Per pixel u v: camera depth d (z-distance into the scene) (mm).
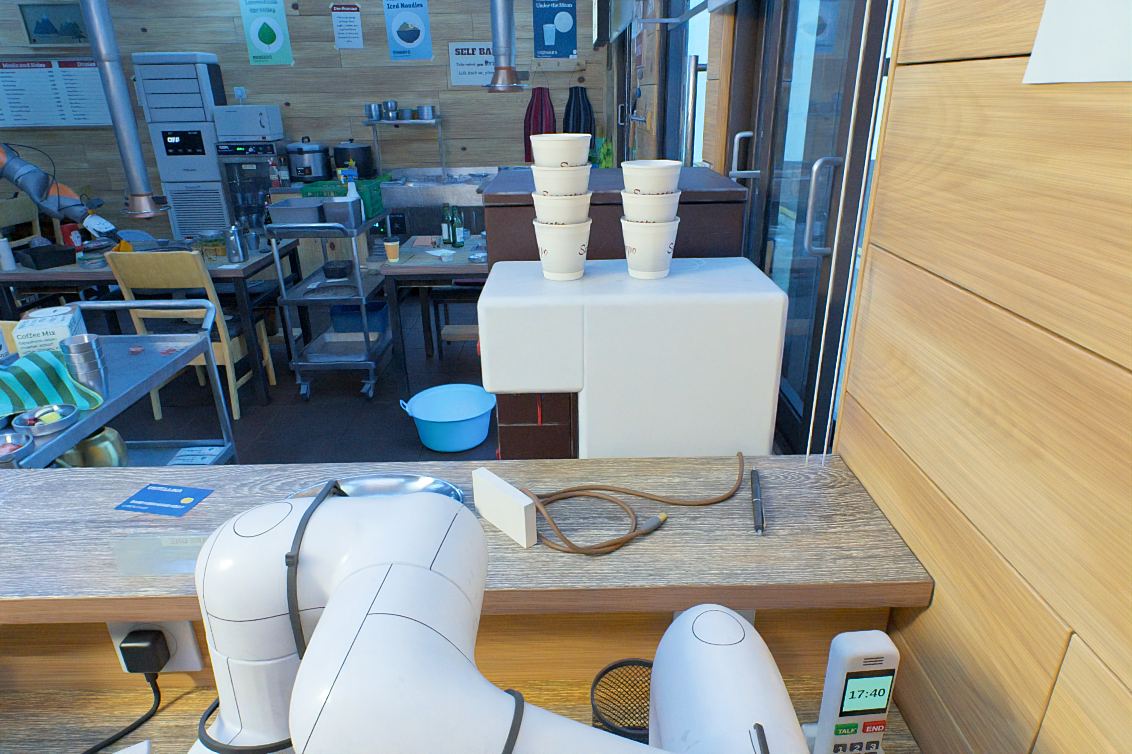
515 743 286
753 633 426
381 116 5092
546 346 813
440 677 293
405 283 3385
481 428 3020
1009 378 519
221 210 5399
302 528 375
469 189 4980
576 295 799
